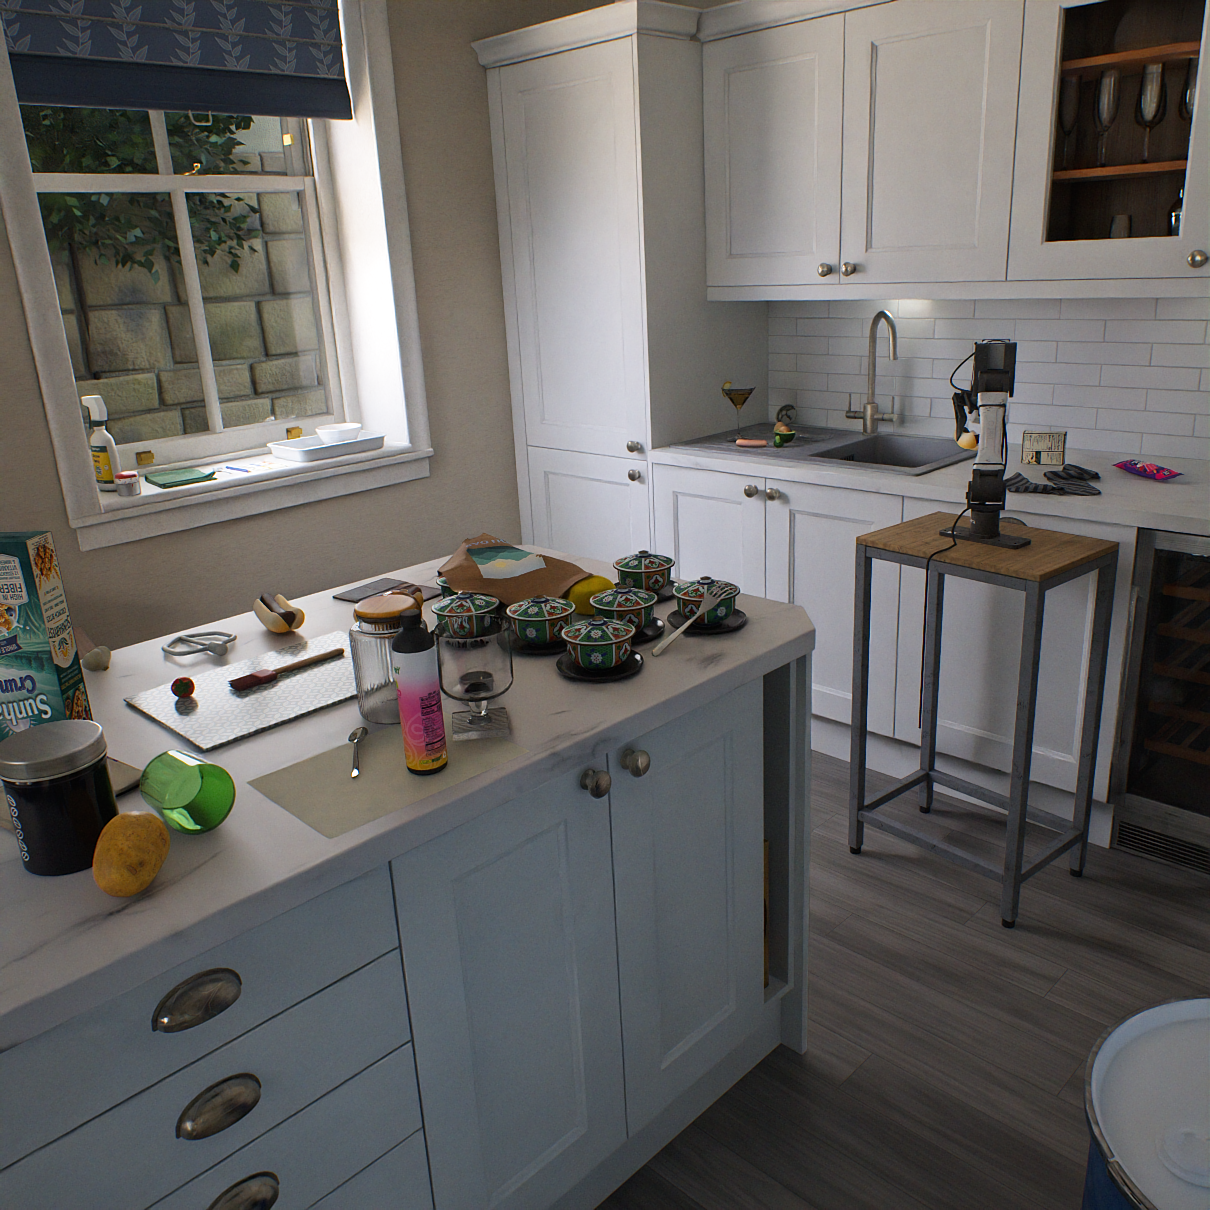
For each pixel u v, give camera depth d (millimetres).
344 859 1187
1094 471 2727
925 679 2850
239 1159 1200
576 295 3531
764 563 3250
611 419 3565
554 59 3323
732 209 3356
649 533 3566
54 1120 1036
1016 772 2338
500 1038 1485
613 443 3575
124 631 3047
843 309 3539
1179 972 2286
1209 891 2556
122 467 3235
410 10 3312
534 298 3671
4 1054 990
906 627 2953
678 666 1657
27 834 1150
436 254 3548
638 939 1654
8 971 1008
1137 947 2372
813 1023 2193
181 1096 1132
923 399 3420
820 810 3011
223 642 1832
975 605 2797
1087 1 2504
